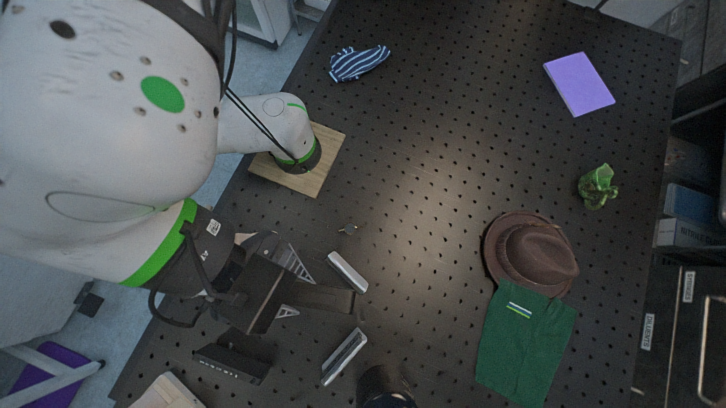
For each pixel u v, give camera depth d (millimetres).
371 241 768
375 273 748
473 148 847
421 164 837
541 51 943
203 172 156
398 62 911
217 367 604
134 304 1407
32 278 1104
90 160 110
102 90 114
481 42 942
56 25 115
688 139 1164
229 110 558
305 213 780
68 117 105
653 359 806
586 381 704
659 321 829
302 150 676
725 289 716
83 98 109
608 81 924
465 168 830
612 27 979
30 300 1129
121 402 656
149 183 127
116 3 131
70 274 1249
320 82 882
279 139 591
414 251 766
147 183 127
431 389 686
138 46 131
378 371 656
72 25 118
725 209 796
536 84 910
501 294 733
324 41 921
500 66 922
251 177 799
